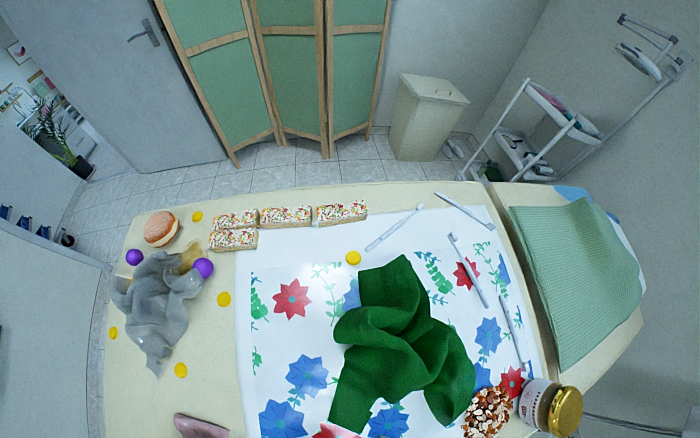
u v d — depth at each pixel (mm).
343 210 380
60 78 387
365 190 440
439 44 876
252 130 1187
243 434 227
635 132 364
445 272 363
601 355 270
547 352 309
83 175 1271
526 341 301
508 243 402
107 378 222
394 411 256
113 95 654
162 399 231
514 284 355
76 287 665
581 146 669
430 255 377
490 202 453
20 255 341
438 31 799
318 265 360
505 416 234
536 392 221
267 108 1121
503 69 971
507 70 971
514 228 429
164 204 1202
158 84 718
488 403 247
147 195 1237
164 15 385
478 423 231
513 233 432
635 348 389
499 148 1314
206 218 394
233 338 297
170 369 258
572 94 618
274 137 1470
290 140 1497
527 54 782
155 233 316
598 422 447
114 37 399
